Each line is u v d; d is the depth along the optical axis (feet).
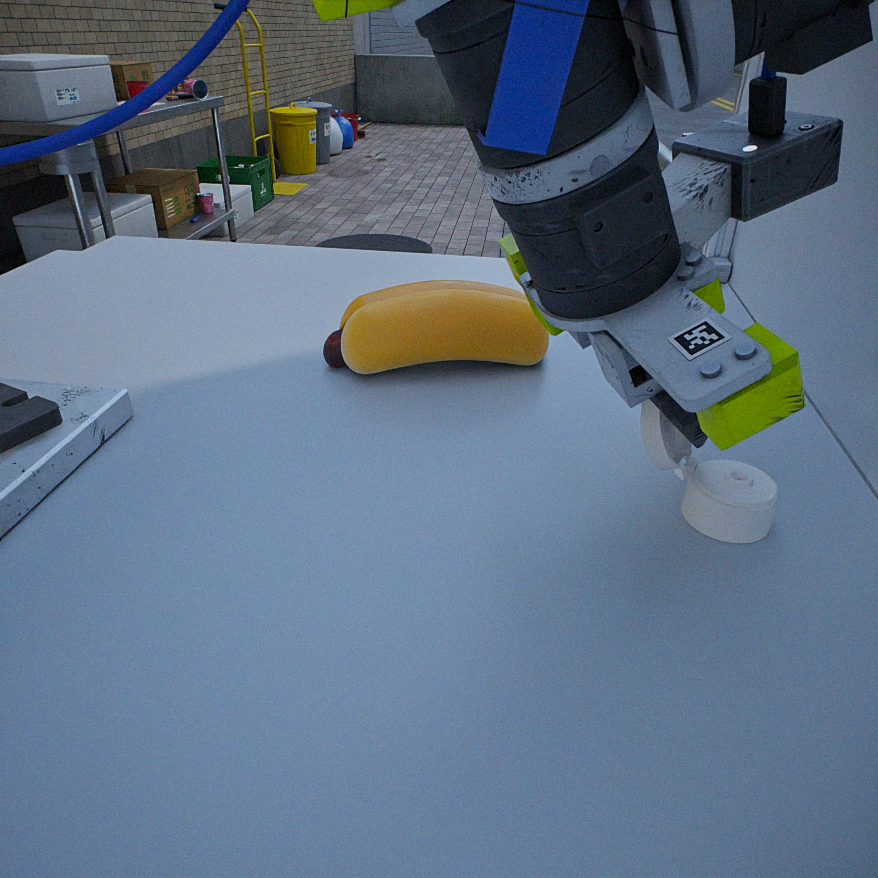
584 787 0.641
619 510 1.012
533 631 0.806
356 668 0.755
